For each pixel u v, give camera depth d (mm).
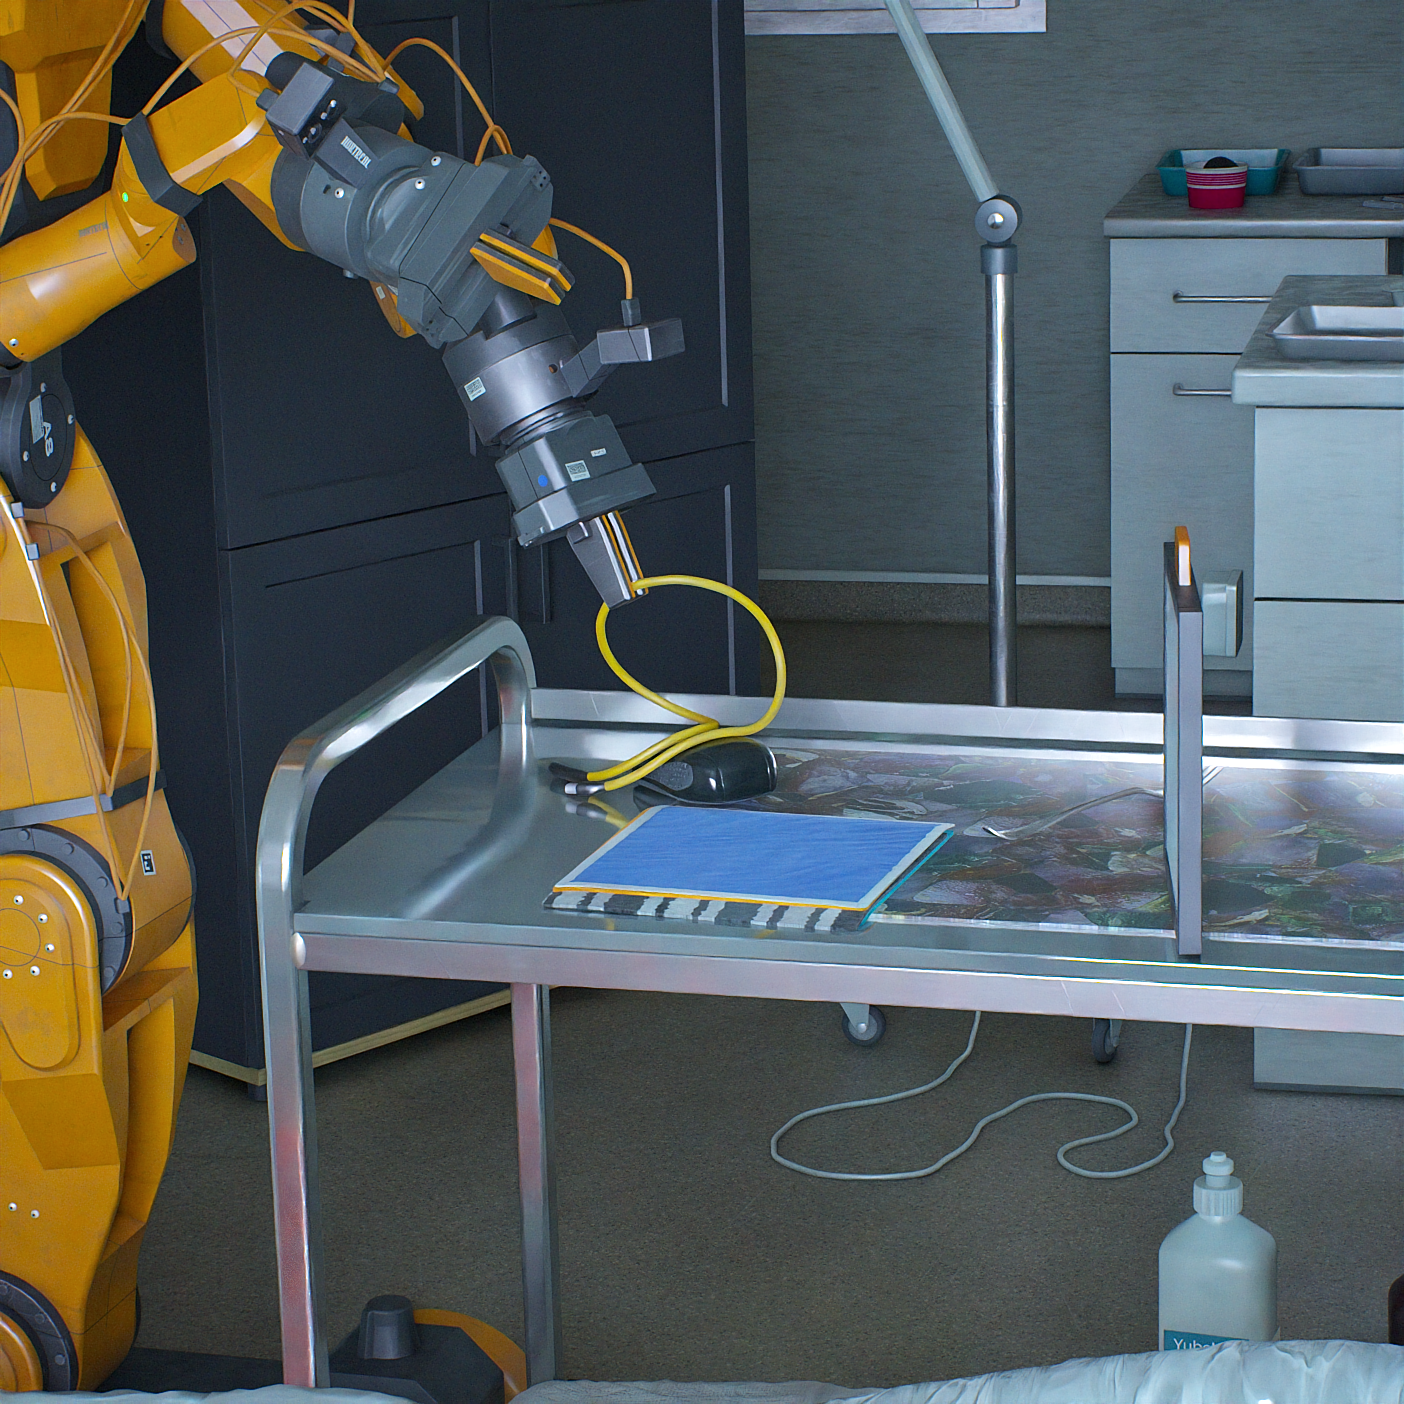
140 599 2844
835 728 2801
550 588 4454
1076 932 2331
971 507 6401
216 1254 3836
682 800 2628
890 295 6345
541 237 2660
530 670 2856
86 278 2466
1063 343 6304
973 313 6323
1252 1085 4230
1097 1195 3926
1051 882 2425
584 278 4420
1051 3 6178
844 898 2380
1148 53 6164
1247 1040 4374
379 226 2360
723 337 4592
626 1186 3986
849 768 2704
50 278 2466
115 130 4100
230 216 4037
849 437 6417
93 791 2729
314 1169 2469
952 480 6397
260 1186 4014
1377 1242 3786
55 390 2770
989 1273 3736
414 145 2382
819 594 6487
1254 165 6086
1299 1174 3968
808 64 6284
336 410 4185
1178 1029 4417
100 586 2723
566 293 4403
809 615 6496
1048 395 6329
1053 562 6393
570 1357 3569
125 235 2455
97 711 2757
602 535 2653
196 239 4040
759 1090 4256
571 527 2657
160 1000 2871
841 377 6395
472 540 4349
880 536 6445
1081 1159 4026
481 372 2640
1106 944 2307
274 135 2415
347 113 2426
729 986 2349
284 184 2395
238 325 4066
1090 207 6242
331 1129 4173
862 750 2760
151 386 4140
